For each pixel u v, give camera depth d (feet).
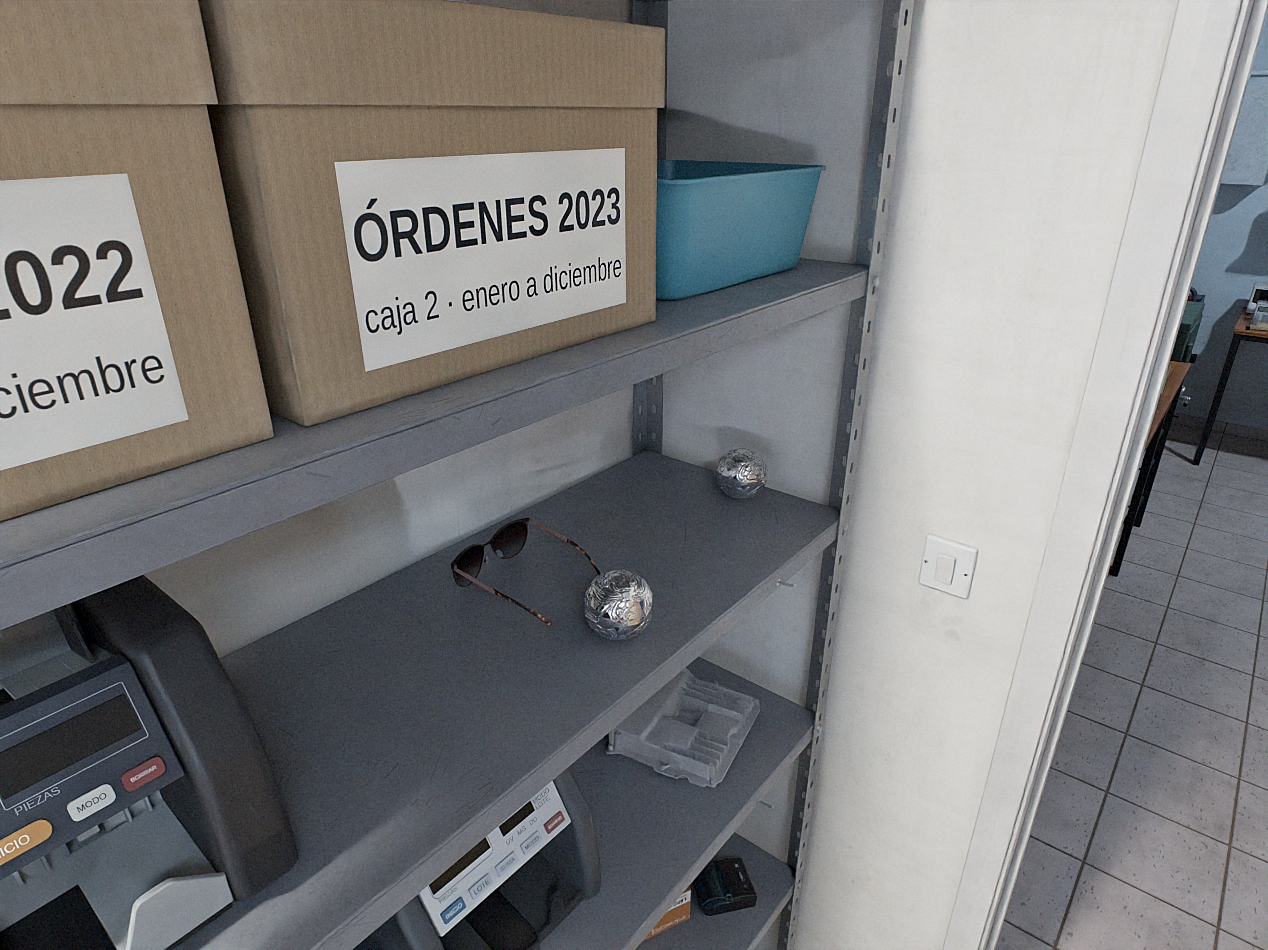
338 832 2.049
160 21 1.176
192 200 1.290
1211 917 6.153
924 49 2.950
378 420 1.603
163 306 1.300
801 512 3.708
